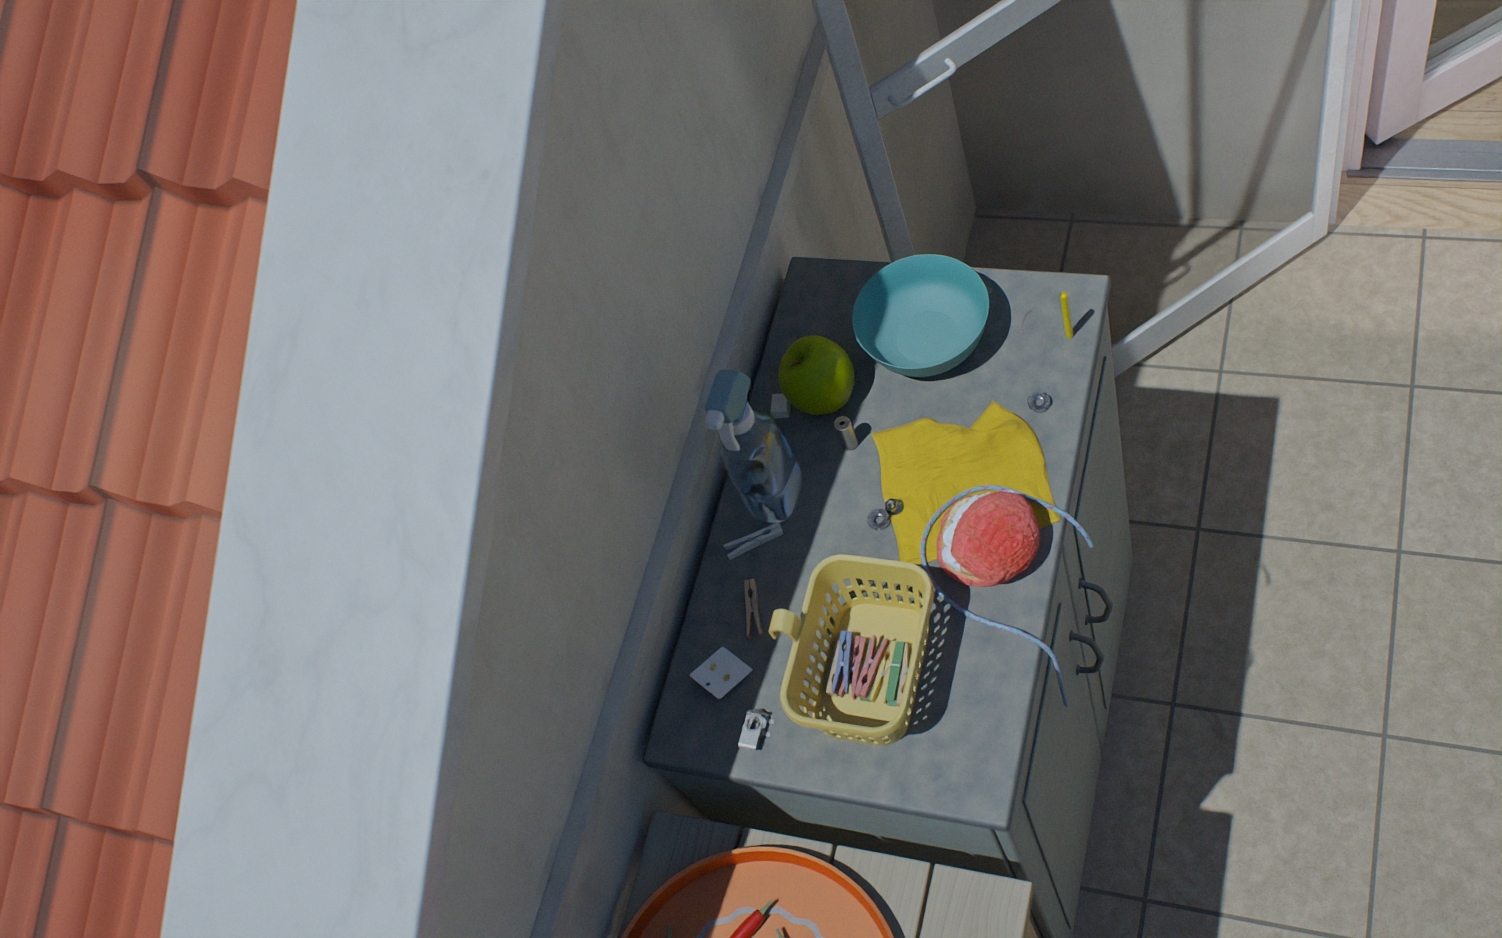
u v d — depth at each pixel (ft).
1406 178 9.343
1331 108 8.203
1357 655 8.011
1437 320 8.839
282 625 4.328
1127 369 9.188
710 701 5.609
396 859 4.145
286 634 4.321
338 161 4.403
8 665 5.282
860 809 5.492
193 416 5.116
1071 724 6.473
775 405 6.112
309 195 4.425
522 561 4.667
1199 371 9.061
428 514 4.206
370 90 4.388
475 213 4.240
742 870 5.527
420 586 4.194
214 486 5.040
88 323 5.363
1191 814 7.825
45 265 5.466
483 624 4.482
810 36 6.642
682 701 5.637
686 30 5.398
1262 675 8.084
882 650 5.452
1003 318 6.110
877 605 5.617
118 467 5.147
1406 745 7.729
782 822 6.007
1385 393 8.697
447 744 4.158
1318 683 7.990
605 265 4.989
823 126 6.919
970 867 5.903
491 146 4.242
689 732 5.569
